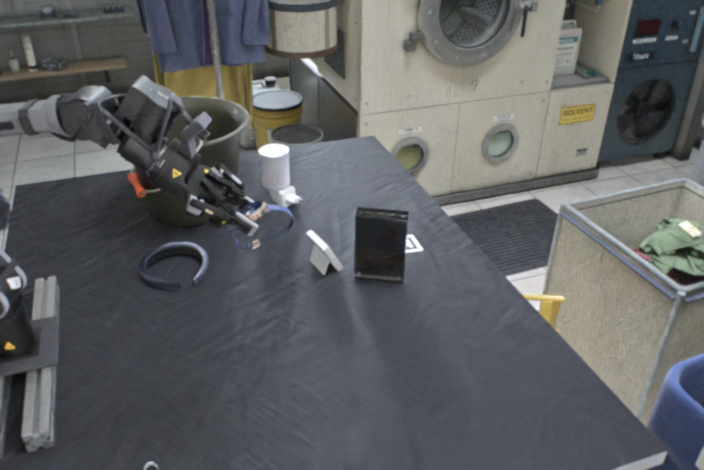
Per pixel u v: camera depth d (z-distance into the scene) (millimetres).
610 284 1969
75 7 4344
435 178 3317
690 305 1762
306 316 1313
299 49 2852
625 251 1882
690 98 3702
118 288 1388
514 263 2940
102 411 1098
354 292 1381
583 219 2030
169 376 1169
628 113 3664
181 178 933
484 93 3155
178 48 2742
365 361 1204
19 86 4475
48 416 1035
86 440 1045
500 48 2998
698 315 1801
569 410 1104
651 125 3796
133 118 907
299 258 1487
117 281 1410
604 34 3366
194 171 968
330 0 2812
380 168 1875
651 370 1865
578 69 3521
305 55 2866
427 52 2940
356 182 1802
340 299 1361
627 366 1967
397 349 1232
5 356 1135
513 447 1038
